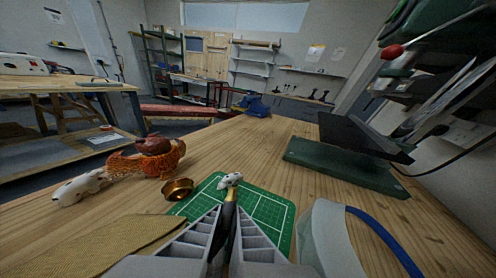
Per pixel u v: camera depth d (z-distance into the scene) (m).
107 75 1.210
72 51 2.263
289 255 0.172
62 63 2.231
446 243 0.221
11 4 1.702
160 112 1.684
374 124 0.749
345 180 0.329
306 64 2.161
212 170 0.295
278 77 2.419
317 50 2.022
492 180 0.263
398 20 0.214
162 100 3.345
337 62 1.998
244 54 2.460
